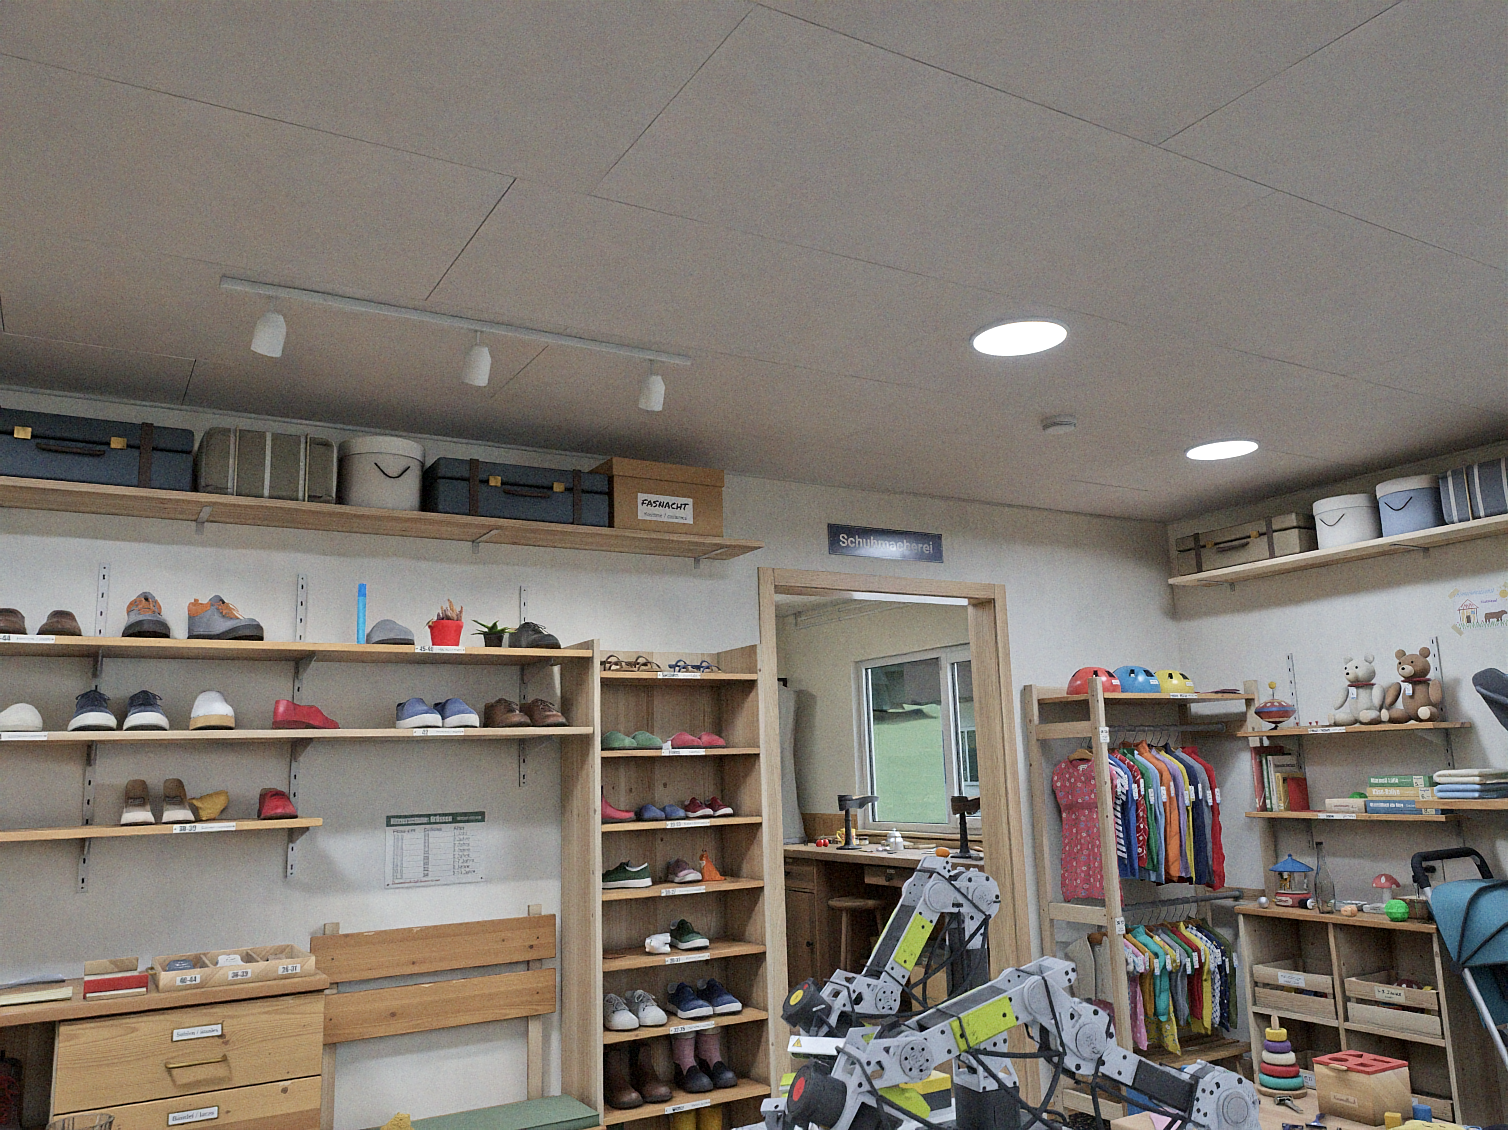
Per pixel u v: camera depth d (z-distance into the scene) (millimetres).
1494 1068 3928
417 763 3494
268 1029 2763
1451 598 4278
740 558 4199
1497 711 3707
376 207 2210
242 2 1620
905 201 2252
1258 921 4575
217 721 2951
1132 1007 4382
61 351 2878
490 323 2779
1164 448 4111
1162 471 4441
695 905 3849
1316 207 2331
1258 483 4685
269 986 2769
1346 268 2630
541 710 3490
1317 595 4742
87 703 2890
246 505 3122
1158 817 4494
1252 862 4922
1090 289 2704
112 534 3180
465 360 2743
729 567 4168
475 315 2740
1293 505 4862
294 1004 2800
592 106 1897
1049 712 4844
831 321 2844
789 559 4307
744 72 1820
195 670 3229
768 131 1990
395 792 3447
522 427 3627
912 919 1860
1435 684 4164
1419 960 4272
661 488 3782
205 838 3171
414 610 3567
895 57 1793
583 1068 3394
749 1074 3694
